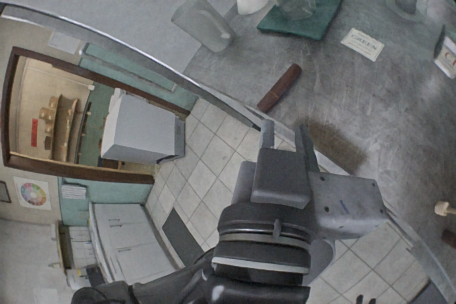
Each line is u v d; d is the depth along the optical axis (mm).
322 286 703
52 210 1014
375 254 551
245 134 1314
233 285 55
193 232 1483
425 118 96
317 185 98
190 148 1688
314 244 648
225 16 403
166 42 427
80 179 1218
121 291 165
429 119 90
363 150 168
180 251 1554
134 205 1943
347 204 84
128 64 1036
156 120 1472
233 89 326
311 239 75
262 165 87
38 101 1220
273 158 90
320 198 90
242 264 61
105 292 147
